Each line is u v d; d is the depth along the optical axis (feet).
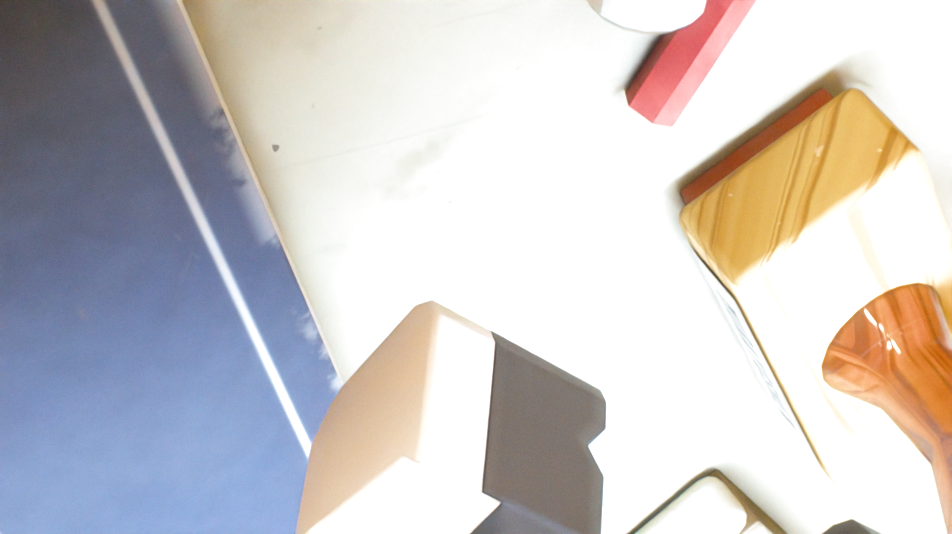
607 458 1.142
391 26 0.868
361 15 0.857
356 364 0.994
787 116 1.024
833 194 0.984
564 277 1.026
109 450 0.866
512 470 0.510
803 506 1.274
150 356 0.842
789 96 1.019
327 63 0.865
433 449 0.499
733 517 1.174
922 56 1.049
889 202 0.991
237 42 0.835
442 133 0.922
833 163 0.991
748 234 0.988
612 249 1.030
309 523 0.539
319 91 0.872
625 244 1.032
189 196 0.797
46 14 0.713
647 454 1.158
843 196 0.982
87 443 0.857
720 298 1.040
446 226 0.962
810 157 0.997
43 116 0.740
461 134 0.928
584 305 1.047
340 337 0.976
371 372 0.550
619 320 1.069
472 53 0.900
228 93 0.850
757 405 1.179
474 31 0.892
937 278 1.052
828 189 0.986
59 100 0.739
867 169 0.984
